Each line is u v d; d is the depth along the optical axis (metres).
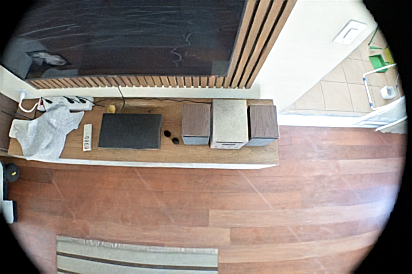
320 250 1.394
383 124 1.626
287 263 1.376
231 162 1.054
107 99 1.162
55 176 1.570
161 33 0.519
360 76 1.827
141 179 1.565
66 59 0.623
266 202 1.509
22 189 1.533
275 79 0.931
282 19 0.535
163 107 1.144
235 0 0.408
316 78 0.897
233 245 1.424
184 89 1.062
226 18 0.462
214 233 1.450
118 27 0.492
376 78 1.824
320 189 1.528
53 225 1.456
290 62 0.786
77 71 0.703
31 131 1.083
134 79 0.913
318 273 1.341
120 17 0.458
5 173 1.379
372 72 1.844
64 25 0.468
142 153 1.070
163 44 0.564
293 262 1.377
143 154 1.069
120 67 0.685
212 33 0.516
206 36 0.528
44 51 0.569
